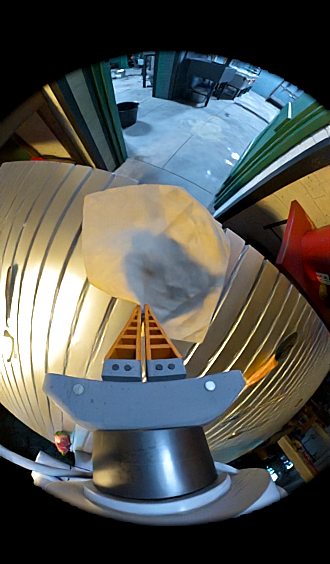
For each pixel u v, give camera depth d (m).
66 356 0.206
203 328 0.216
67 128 0.276
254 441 0.396
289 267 0.365
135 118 0.701
